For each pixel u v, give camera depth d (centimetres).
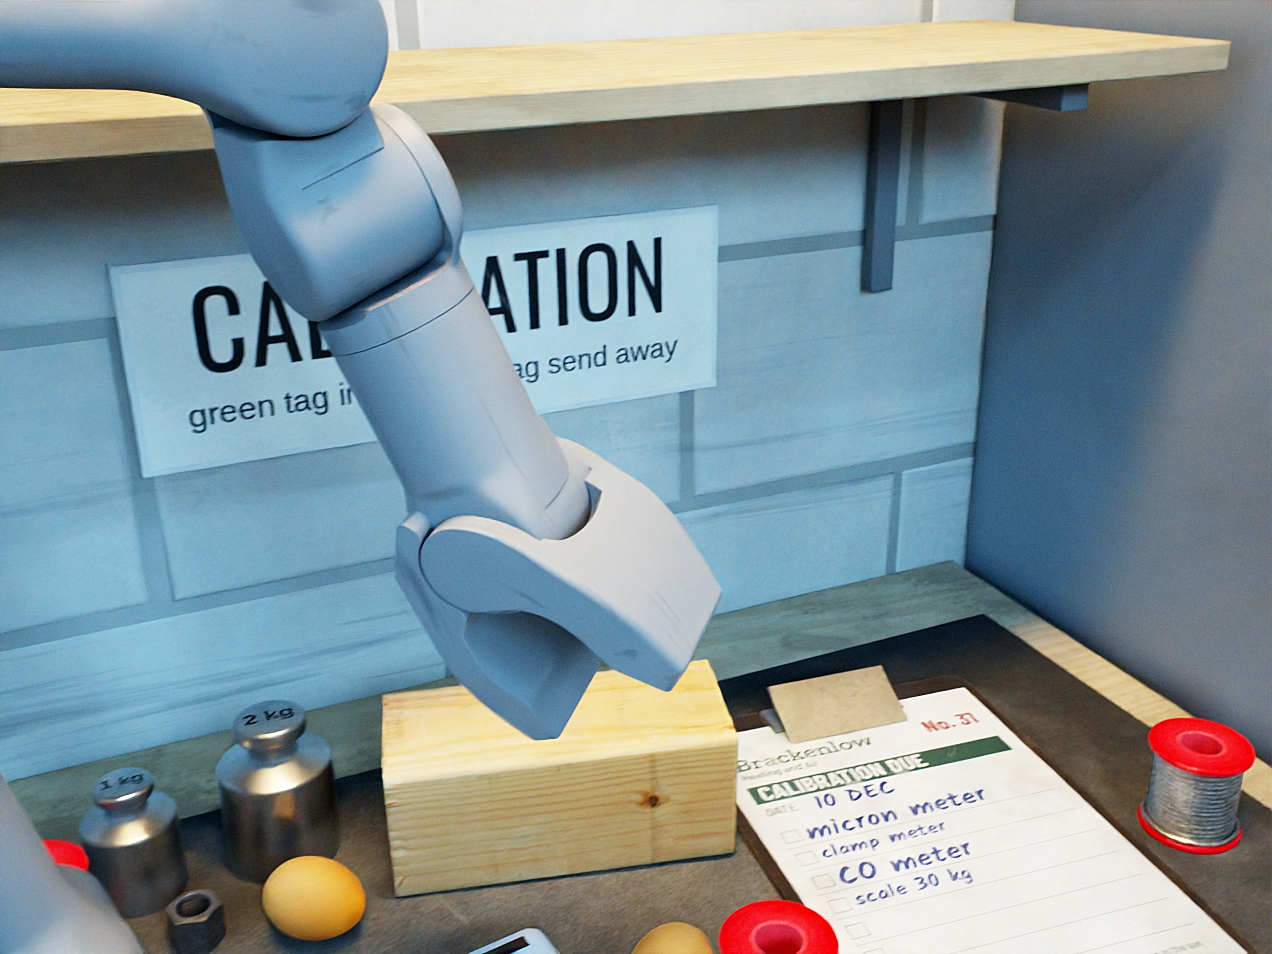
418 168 52.6
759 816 86.6
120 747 95.6
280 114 48.3
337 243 51.2
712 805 81.6
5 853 51.8
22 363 84.5
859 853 83.1
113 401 87.5
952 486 119.7
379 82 50.3
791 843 84.1
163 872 79.5
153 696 95.3
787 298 106.0
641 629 56.0
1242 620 94.5
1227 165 89.3
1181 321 95.0
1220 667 97.0
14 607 89.3
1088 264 102.3
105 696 93.9
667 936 70.8
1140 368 99.2
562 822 80.2
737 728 96.1
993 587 116.9
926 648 106.9
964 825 85.5
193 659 95.6
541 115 67.6
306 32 47.8
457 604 57.8
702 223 99.8
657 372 102.4
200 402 88.9
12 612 89.3
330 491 95.5
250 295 88.0
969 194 109.7
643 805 80.7
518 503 55.9
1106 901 79.0
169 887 80.1
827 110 101.9
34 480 87.1
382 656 101.8
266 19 46.9
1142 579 102.6
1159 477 99.3
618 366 100.9
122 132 60.0
